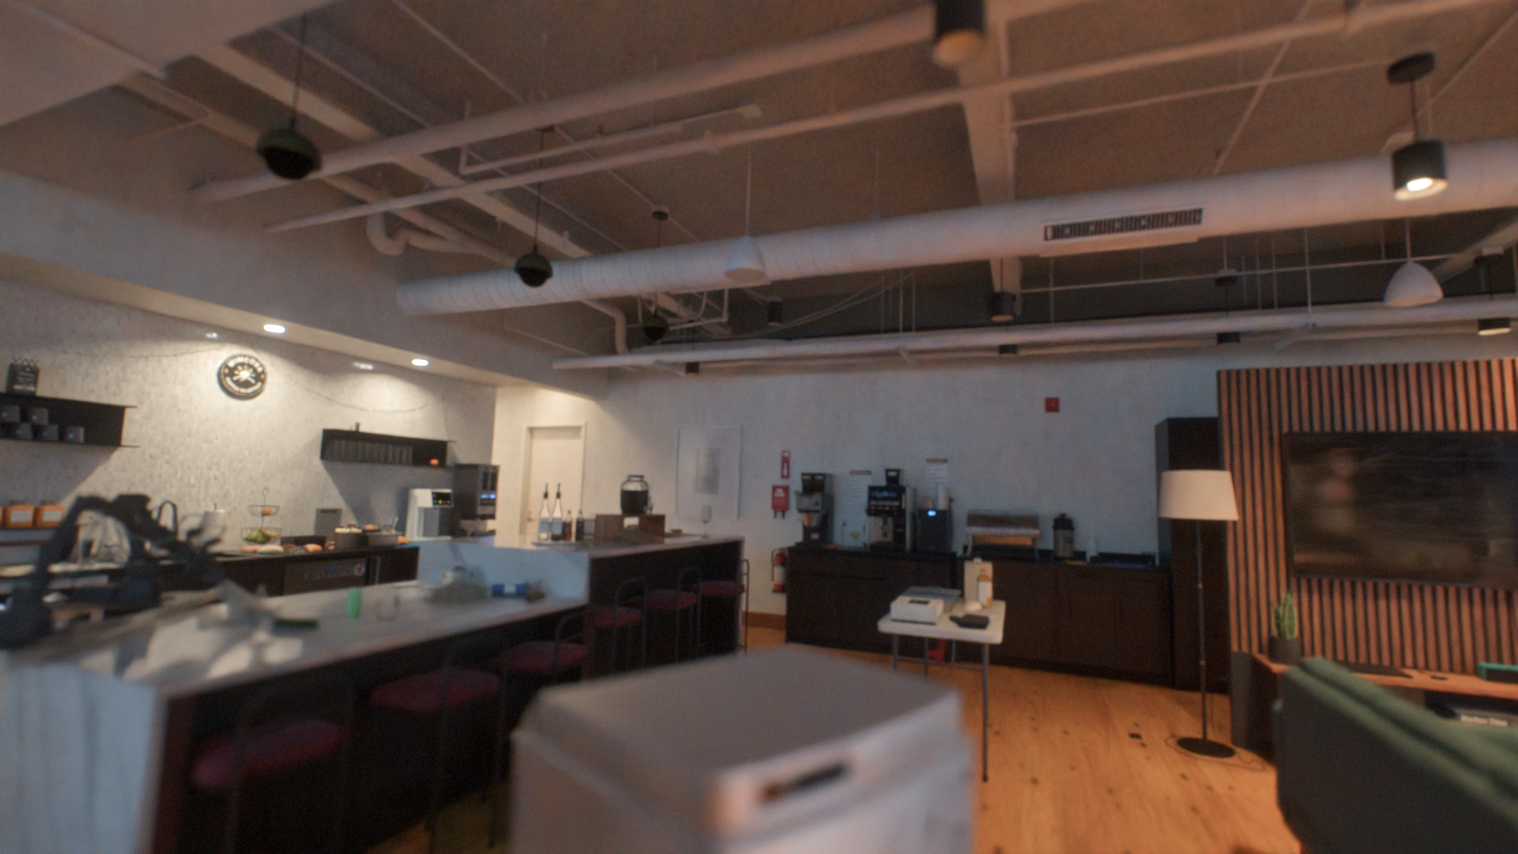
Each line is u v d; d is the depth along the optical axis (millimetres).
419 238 5092
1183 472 3871
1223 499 3774
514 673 2890
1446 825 1536
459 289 5089
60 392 3984
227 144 4229
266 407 5058
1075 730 4062
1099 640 5304
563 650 3041
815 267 4068
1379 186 3000
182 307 4264
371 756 2411
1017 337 5315
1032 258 5820
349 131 3414
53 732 1786
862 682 1469
